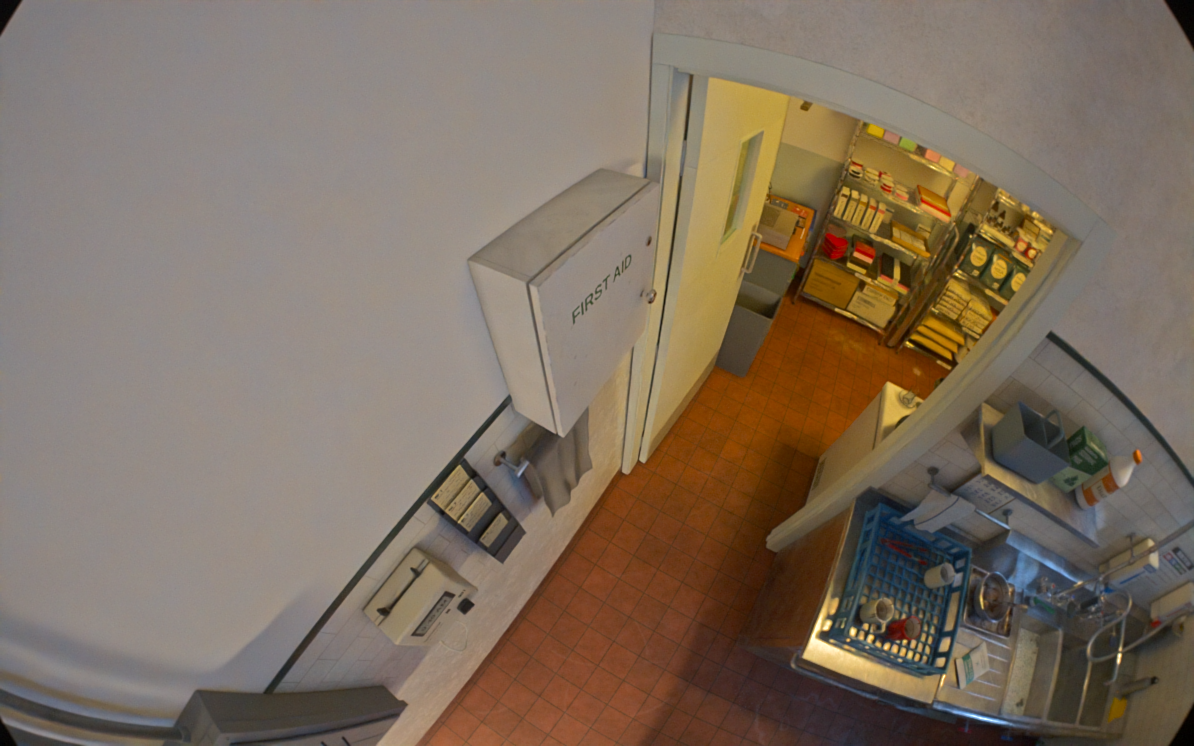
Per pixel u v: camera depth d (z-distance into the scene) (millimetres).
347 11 209
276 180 251
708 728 1390
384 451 532
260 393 321
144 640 193
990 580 894
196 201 192
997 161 384
